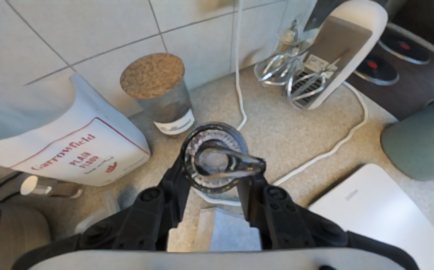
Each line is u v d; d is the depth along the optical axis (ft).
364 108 0.918
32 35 0.461
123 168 0.716
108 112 0.557
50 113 0.526
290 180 0.721
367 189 0.620
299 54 0.533
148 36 0.686
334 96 1.003
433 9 1.221
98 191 0.743
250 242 0.587
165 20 0.667
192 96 1.074
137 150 0.689
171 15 0.663
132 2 0.551
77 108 0.379
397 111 0.929
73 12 0.480
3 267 0.374
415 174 0.644
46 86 0.458
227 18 0.813
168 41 0.755
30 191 0.511
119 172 0.721
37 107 0.482
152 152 0.848
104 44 0.616
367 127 0.854
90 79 0.699
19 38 0.444
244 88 1.089
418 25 1.435
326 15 1.193
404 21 1.542
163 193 0.201
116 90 0.821
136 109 1.010
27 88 0.422
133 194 0.727
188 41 0.811
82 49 0.586
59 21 0.477
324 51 0.628
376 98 1.000
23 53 0.482
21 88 0.411
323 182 0.705
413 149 0.616
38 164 0.409
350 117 0.901
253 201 0.219
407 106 0.948
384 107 0.953
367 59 1.218
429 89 1.031
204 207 0.680
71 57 0.586
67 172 0.504
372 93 1.028
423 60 1.208
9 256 0.409
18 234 0.476
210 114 0.974
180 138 0.888
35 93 0.448
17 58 0.481
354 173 0.666
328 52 0.617
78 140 0.447
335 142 0.815
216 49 0.951
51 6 0.434
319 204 0.606
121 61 0.712
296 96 0.424
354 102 0.965
